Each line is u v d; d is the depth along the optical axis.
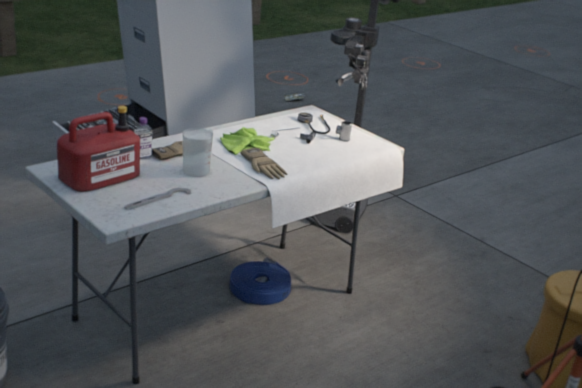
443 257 4.284
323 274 4.025
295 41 7.761
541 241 4.543
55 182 3.022
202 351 3.394
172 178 3.140
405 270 4.130
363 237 4.402
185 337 3.469
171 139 3.481
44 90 5.980
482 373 3.428
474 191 5.062
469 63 7.614
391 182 3.582
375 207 4.740
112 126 3.034
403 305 3.840
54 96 5.889
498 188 5.134
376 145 3.611
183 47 4.513
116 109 4.899
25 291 3.668
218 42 4.647
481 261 4.281
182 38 4.485
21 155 4.947
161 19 4.353
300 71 6.936
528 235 4.595
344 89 6.611
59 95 5.916
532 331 3.741
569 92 7.079
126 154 3.027
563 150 5.824
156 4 4.298
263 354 3.412
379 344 3.547
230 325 3.575
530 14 9.733
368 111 6.193
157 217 2.850
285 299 3.797
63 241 4.087
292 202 3.214
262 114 5.936
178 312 3.628
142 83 4.782
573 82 7.361
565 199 5.075
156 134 4.681
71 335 3.412
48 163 3.162
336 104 6.271
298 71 6.931
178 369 3.276
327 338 3.553
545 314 3.363
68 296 3.663
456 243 4.434
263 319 3.638
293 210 3.228
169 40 4.438
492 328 3.734
